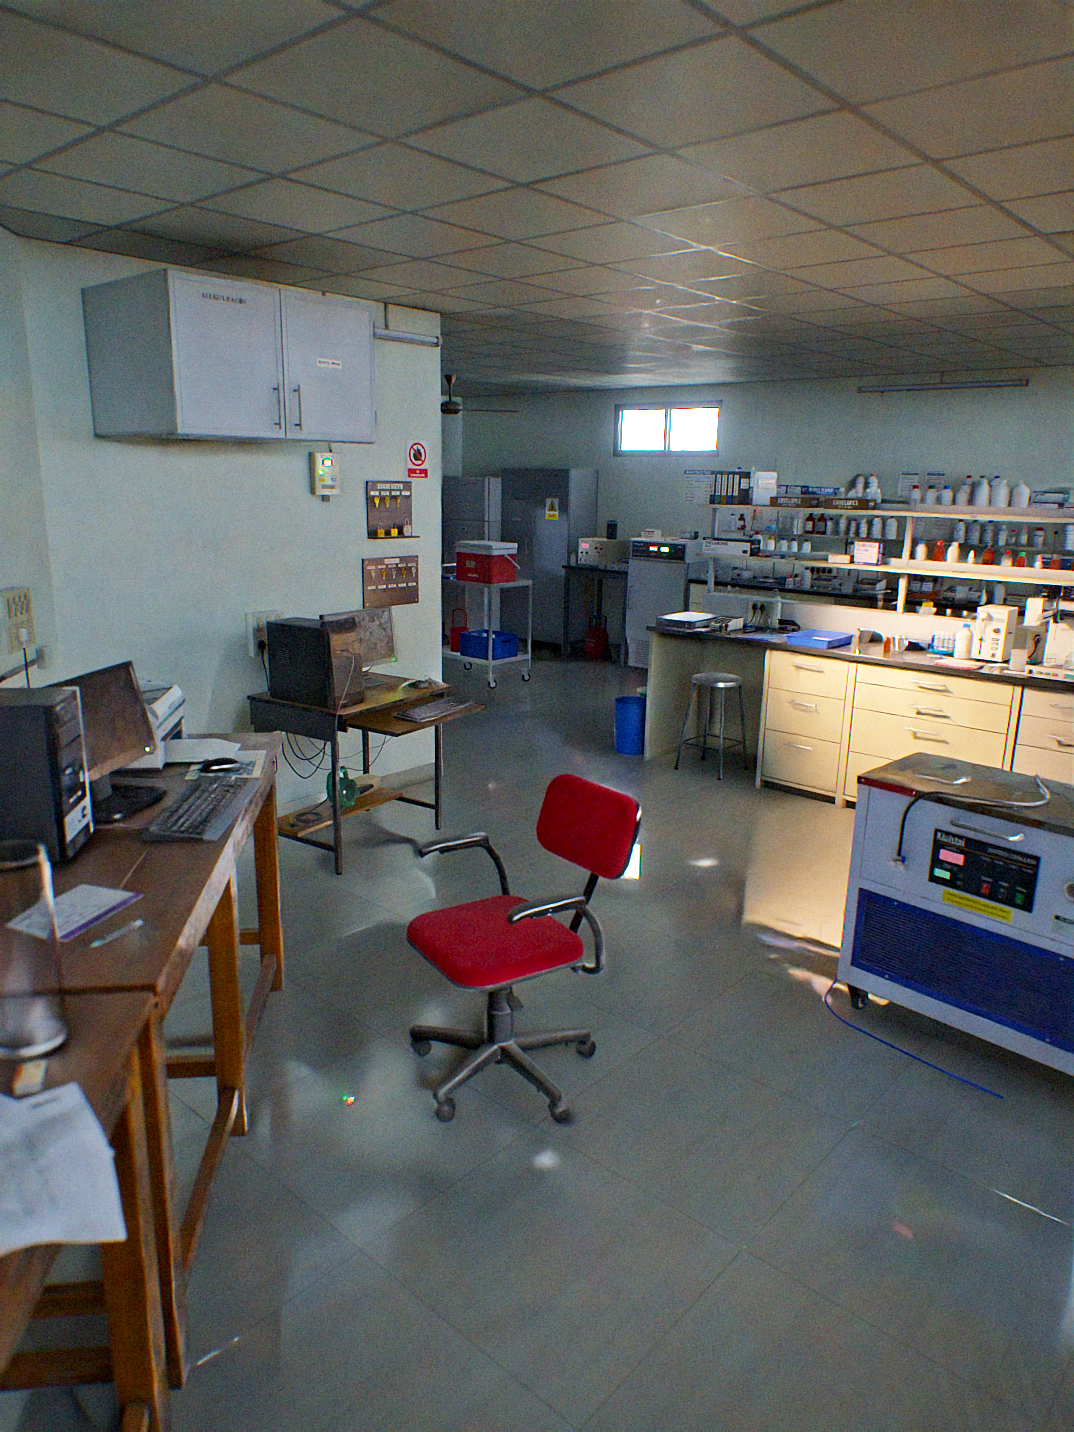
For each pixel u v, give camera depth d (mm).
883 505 5432
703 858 4581
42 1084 1343
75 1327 2019
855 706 5151
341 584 4956
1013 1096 2844
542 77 2066
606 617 9546
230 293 3540
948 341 5774
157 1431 1722
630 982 3443
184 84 2142
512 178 2773
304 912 3938
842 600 7600
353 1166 2503
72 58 2017
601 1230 2307
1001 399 7117
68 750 2108
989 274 3913
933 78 2030
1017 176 2665
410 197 2984
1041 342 5741
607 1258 2225
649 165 2633
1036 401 6968
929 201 2917
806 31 1829
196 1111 2705
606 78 2065
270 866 3210
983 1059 3024
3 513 3437
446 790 5492
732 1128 2679
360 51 1956
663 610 8606
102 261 3816
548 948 2669
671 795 5483
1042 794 2914
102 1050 1438
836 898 4171
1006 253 3552
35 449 3734
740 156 2545
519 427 10213
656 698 6083
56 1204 1142
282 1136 2611
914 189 2801
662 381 8484
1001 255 3584
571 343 6187
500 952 2628
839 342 5905
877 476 7815
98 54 1995
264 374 3700
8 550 3476
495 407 10387
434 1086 2836
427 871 4368
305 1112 2710
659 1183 2464
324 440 3976
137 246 3717
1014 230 3229
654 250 3616
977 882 2846
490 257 3787
